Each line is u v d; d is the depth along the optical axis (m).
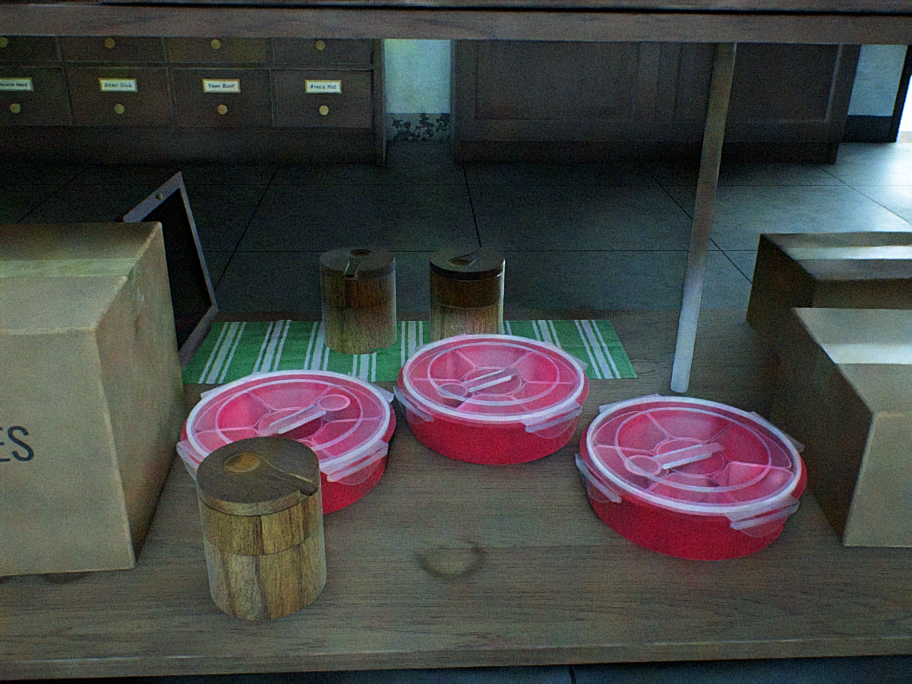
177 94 2.772
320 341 1.349
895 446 0.874
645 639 0.804
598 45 2.817
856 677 0.978
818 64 2.879
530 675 0.973
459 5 0.552
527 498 0.996
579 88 2.871
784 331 1.306
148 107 2.784
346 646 0.790
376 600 0.843
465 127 2.904
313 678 0.964
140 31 0.553
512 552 0.910
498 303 1.306
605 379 1.256
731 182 2.821
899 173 2.958
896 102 3.312
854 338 1.011
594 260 2.156
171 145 2.888
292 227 2.345
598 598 0.851
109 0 0.540
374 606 0.836
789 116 2.953
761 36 0.575
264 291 1.946
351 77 2.778
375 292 1.275
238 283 1.985
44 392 0.785
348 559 0.896
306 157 2.928
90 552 0.862
